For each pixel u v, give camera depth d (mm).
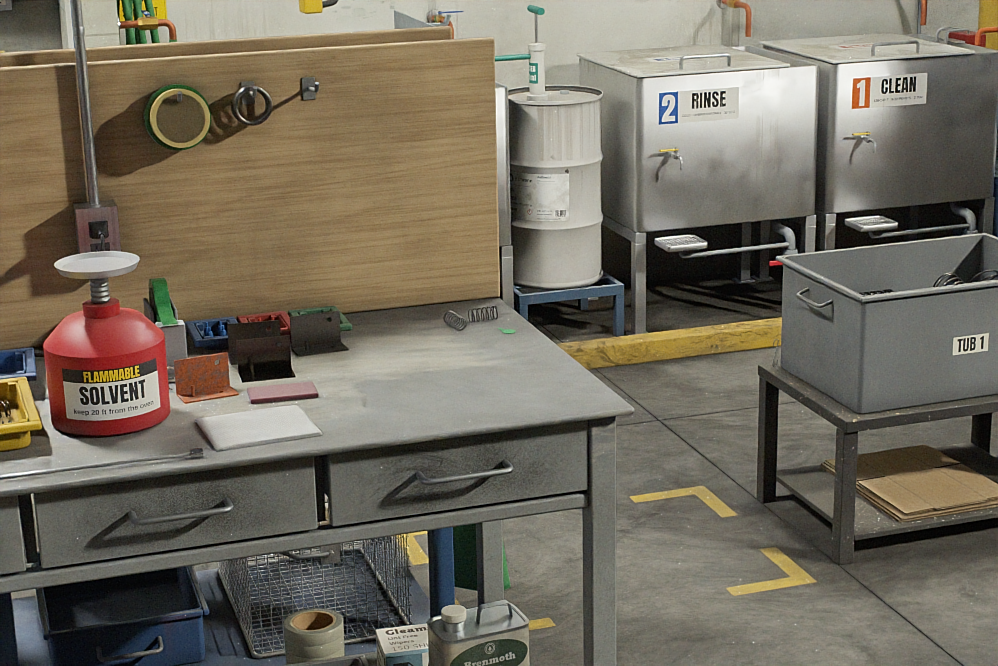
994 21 6737
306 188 3163
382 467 2642
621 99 5999
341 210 3195
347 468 2625
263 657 3515
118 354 2604
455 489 2691
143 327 2657
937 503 4366
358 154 3176
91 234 2993
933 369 4223
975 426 4820
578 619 4013
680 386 5598
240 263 3162
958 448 4807
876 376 4173
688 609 4051
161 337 2679
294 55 3089
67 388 2620
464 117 3220
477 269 3311
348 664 3216
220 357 2836
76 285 3080
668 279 6855
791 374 4497
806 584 4166
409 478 2662
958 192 6364
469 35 6328
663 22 6551
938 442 5064
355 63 3127
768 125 6047
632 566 4285
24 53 2983
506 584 3810
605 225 6283
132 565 2562
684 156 5979
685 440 5123
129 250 3092
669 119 5923
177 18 5986
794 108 6061
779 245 6138
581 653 3852
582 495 2768
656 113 5902
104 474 2491
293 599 3763
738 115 6000
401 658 3221
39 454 2574
